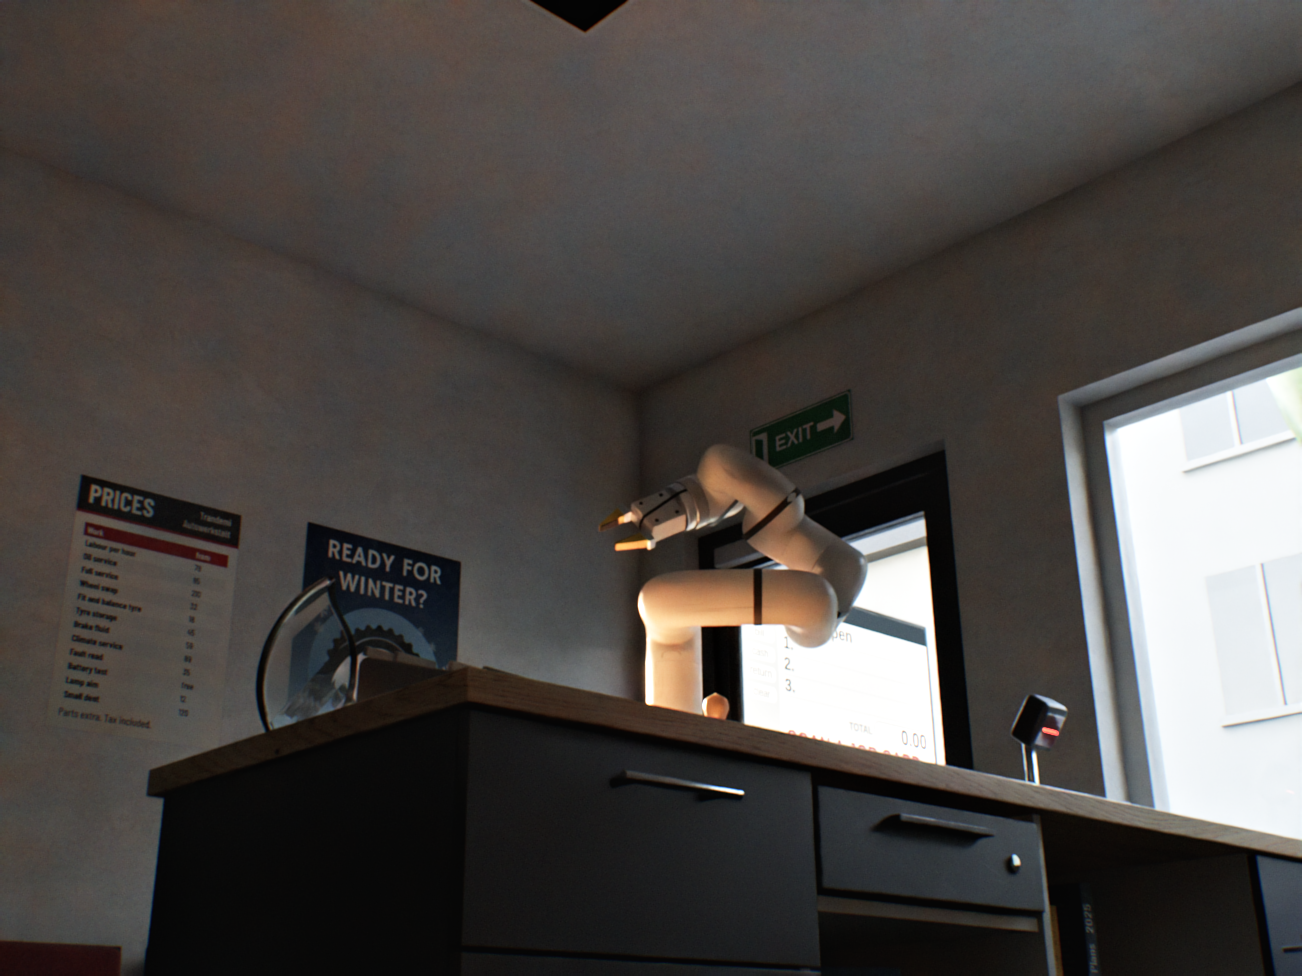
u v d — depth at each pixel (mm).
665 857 1535
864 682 2695
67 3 3139
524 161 3697
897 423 4080
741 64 3350
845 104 3492
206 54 3300
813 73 3383
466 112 3507
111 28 3215
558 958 1406
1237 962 2411
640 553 4750
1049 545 3617
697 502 2179
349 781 1538
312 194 3826
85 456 3540
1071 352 3711
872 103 3490
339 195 3832
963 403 3926
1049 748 3047
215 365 3858
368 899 1459
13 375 3472
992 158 3704
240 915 1634
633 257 4136
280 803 1631
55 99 3446
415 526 4161
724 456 2171
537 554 4447
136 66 3336
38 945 3103
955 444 3911
